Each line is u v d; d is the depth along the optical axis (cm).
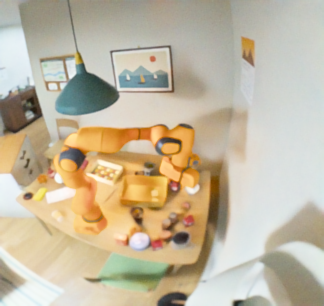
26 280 51.3
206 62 139.6
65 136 252.6
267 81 60.8
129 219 84.3
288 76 40.1
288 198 18.5
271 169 41.5
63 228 80.9
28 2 219.0
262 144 58.8
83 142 64.7
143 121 183.9
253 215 38.6
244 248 24.6
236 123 117.4
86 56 196.5
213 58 135.8
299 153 23.8
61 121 237.7
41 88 248.3
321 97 17.8
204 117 151.2
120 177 124.7
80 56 84.7
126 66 175.0
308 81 26.0
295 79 34.7
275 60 51.4
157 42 156.3
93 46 189.0
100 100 76.0
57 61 217.6
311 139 19.0
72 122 229.6
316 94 20.7
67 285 55.7
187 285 36.7
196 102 152.0
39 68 239.2
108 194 108.9
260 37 66.7
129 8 160.0
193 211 77.3
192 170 61.2
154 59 159.9
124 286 41.3
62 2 193.1
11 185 132.7
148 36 158.8
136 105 183.0
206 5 127.7
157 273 48.6
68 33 200.1
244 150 86.4
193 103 153.7
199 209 77.1
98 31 181.5
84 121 224.6
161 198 95.7
